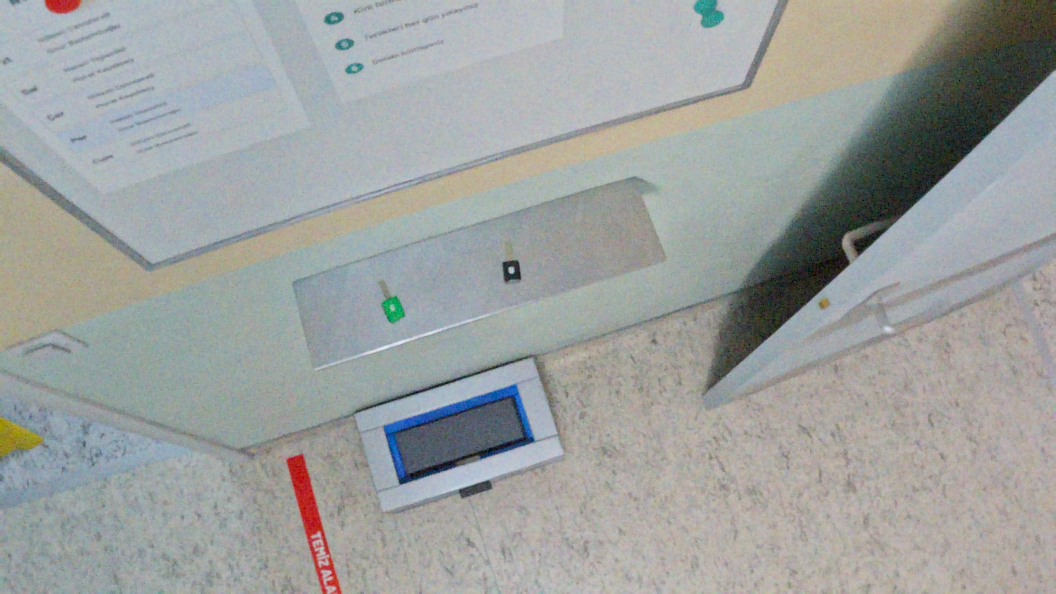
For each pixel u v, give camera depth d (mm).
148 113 653
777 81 1027
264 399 1682
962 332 2245
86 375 1209
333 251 1091
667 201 1331
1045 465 2139
